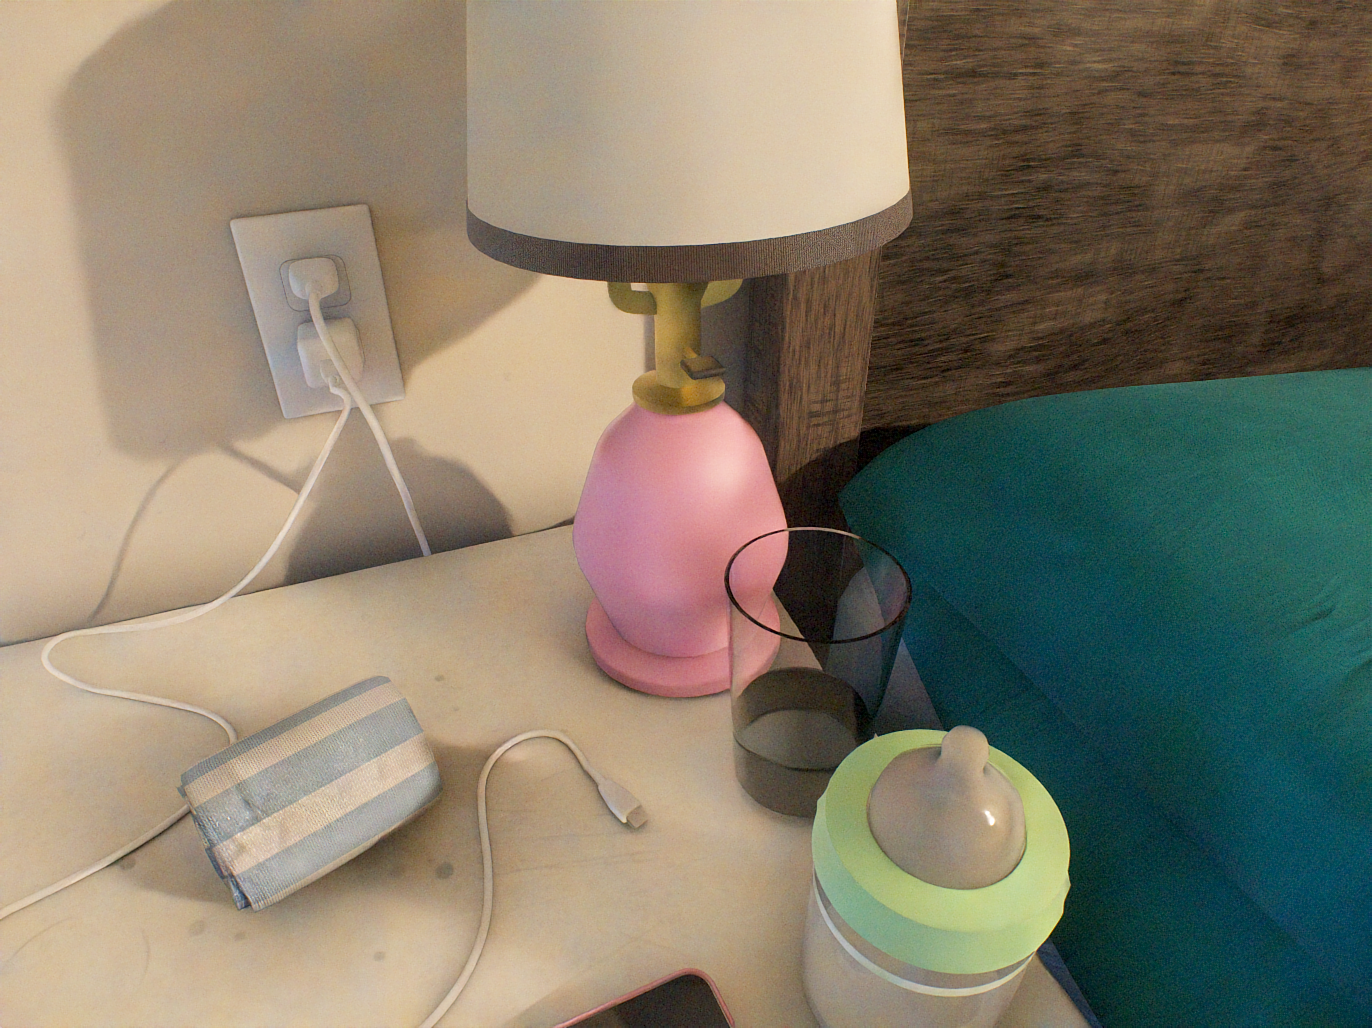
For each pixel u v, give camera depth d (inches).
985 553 17.83
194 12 14.82
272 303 17.77
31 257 15.85
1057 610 15.97
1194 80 20.96
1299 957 12.47
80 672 18.10
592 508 16.28
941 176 19.82
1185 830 13.16
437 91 17.00
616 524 15.79
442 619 19.60
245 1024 12.04
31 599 19.31
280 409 19.22
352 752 13.40
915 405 23.30
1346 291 27.73
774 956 12.98
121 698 17.48
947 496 19.10
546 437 22.11
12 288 15.99
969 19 18.01
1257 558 14.14
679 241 10.90
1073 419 18.42
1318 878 10.97
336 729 13.55
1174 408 17.64
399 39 16.27
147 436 18.42
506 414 21.36
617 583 16.06
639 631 17.03
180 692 17.64
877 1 10.84
